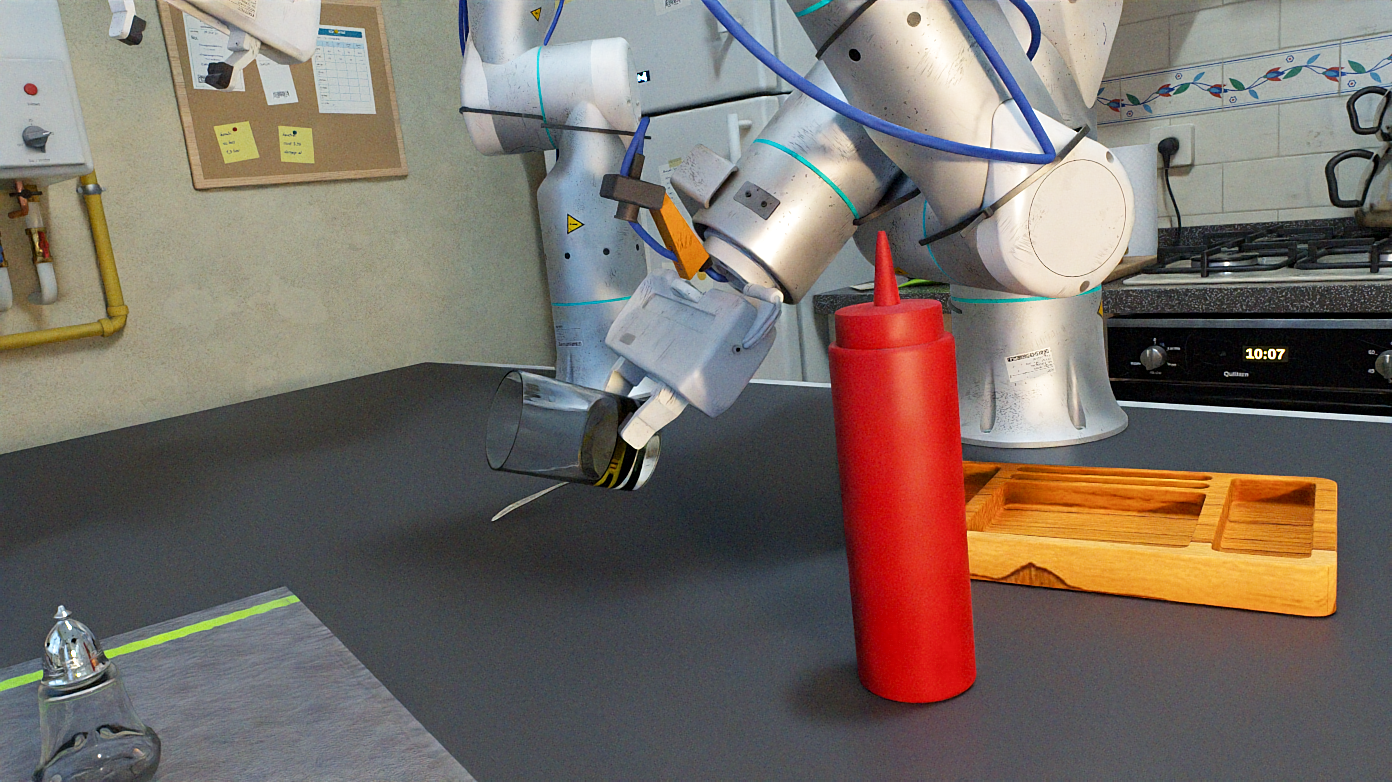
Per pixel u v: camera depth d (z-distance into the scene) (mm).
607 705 486
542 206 1224
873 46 590
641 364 712
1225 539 579
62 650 430
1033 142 601
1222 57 2069
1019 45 615
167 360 2092
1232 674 453
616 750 445
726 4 1956
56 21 1667
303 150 2258
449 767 442
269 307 2239
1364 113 1931
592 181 1190
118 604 705
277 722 501
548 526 771
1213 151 2117
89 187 1934
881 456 434
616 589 630
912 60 588
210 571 754
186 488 1025
